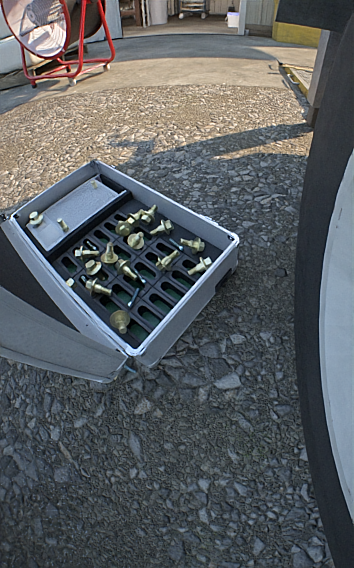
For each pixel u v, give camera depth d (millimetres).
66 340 173
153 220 512
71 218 486
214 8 7225
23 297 204
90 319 316
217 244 496
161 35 2743
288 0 264
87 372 216
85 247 468
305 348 314
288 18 293
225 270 456
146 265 457
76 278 422
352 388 239
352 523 149
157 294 424
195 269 444
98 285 397
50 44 1215
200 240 506
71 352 184
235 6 7234
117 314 365
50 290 332
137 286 458
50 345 158
